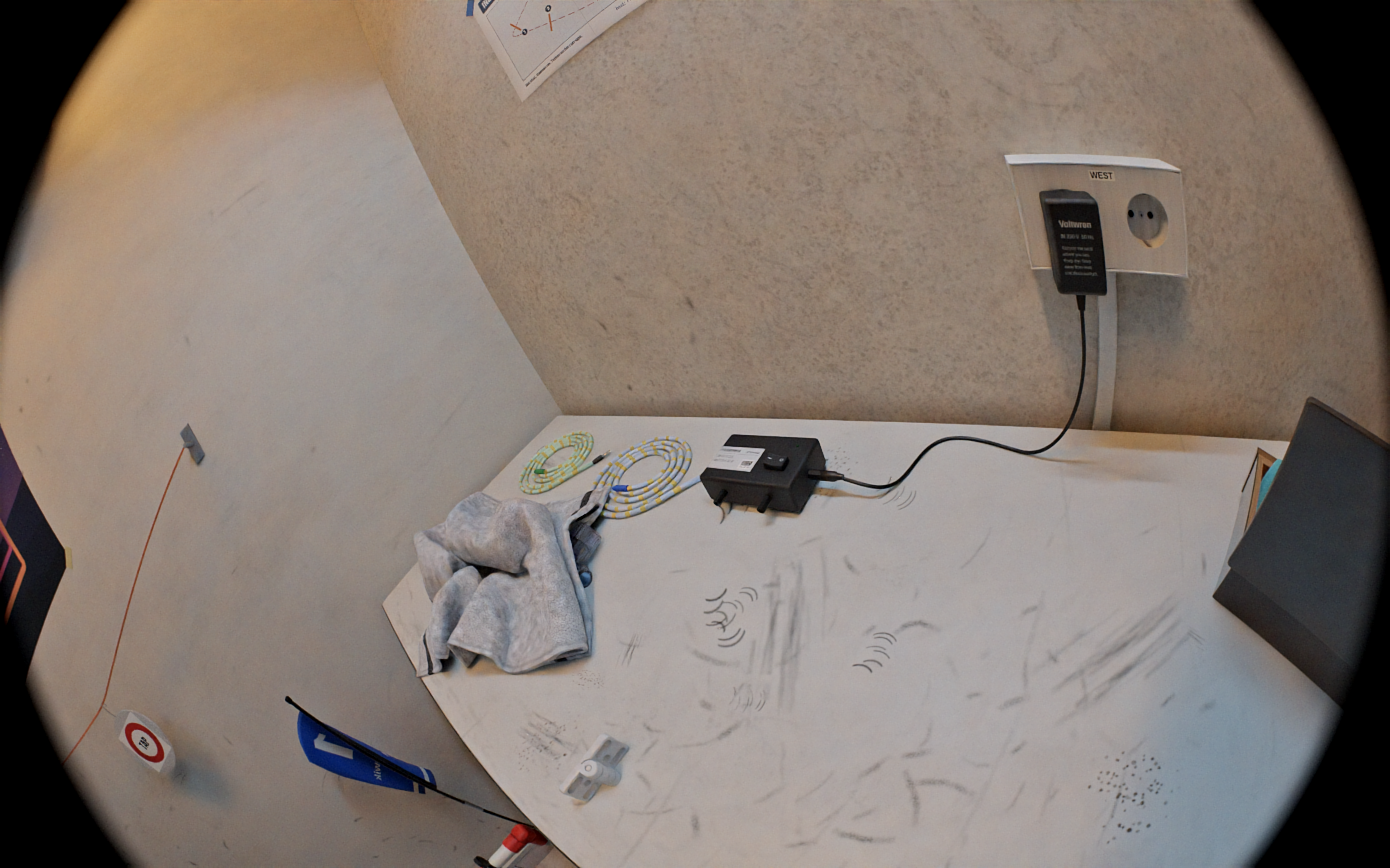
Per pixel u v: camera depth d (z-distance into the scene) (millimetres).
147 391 242
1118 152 144
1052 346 290
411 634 477
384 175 538
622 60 322
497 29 331
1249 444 133
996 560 261
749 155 347
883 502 360
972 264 299
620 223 481
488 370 746
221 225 313
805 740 229
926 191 282
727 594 358
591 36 309
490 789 690
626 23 285
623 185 440
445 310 674
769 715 255
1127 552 190
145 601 205
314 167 427
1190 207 117
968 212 271
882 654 255
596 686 328
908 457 385
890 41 203
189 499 315
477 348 727
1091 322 249
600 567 449
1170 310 180
